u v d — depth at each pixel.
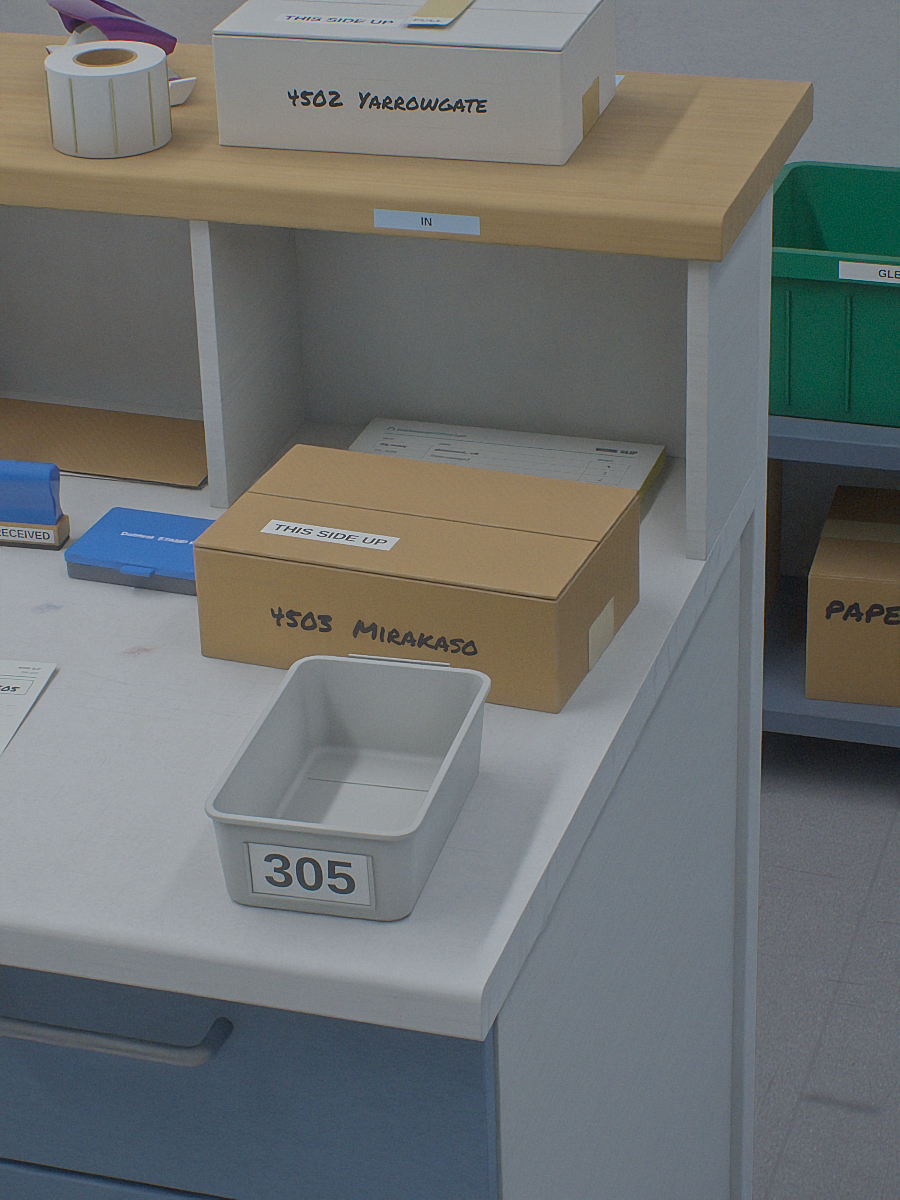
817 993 3.024
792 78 3.343
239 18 1.925
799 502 3.578
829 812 3.342
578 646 1.746
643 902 1.882
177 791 1.663
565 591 1.708
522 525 1.780
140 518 1.945
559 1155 1.732
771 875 3.227
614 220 1.807
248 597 1.775
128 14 2.057
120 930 1.538
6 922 1.553
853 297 3.104
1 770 1.690
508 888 1.562
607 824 1.757
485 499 1.814
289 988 1.513
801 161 3.353
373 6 1.941
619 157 1.892
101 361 2.159
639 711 1.761
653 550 1.921
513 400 2.070
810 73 3.334
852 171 3.328
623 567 1.810
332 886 1.529
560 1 1.938
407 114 1.892
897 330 3.107
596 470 2.005
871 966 3.065
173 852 1.605
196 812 1.642
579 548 1.749
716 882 2.120
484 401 2.078
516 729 1.715
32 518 1.944
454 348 2.066
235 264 1.959
